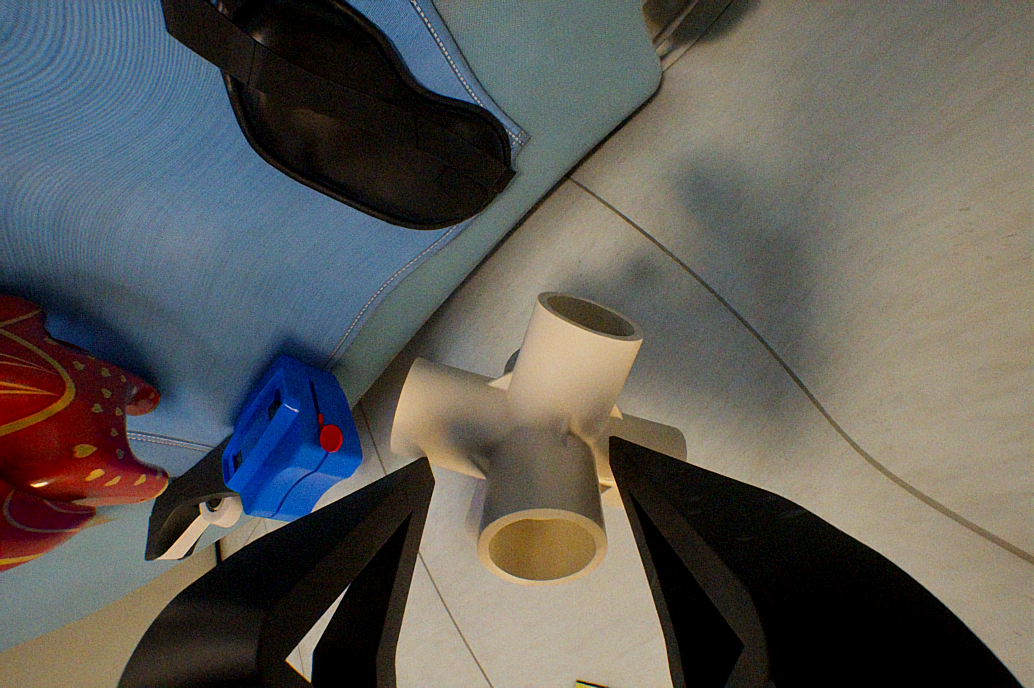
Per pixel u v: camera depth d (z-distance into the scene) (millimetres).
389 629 76
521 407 112
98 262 172
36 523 148
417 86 196
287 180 204
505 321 328
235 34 136
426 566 307
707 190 253
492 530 87
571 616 229
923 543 142
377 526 82
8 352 149
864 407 163
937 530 141
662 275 261
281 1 136
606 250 292
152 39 135
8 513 143
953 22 193
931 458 146
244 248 218
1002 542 136
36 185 150
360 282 286
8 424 150
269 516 267
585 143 291
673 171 274
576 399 104
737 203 237
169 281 198
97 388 172
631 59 242
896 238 173
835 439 168
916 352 157
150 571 397
